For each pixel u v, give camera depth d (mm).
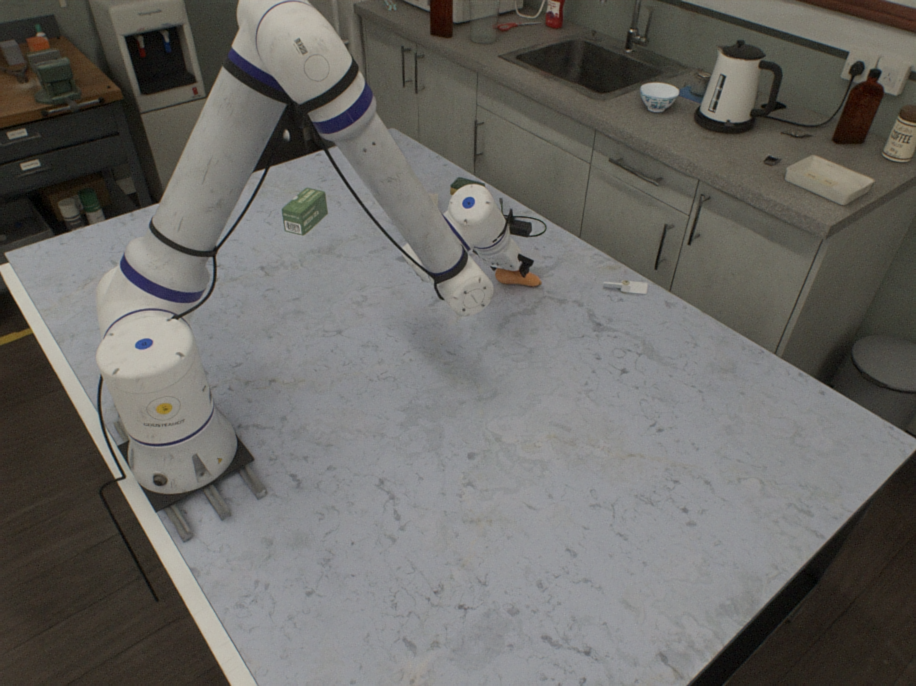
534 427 1490
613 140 2265
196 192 1230
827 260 1886
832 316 2196
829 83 2224
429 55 2857
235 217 2095
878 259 2175
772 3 2264
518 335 1711
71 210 2870
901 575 2057
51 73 2405
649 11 2632
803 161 1953
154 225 1274
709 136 2137
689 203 2128
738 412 1529
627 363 1641
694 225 2092
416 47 2907
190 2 3334
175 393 1205
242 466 1377
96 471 2303
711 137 2132
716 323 1754
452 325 1736
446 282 1445
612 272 1910
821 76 2235
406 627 1160
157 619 1930
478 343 1687
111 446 1326
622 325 1744
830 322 2217
